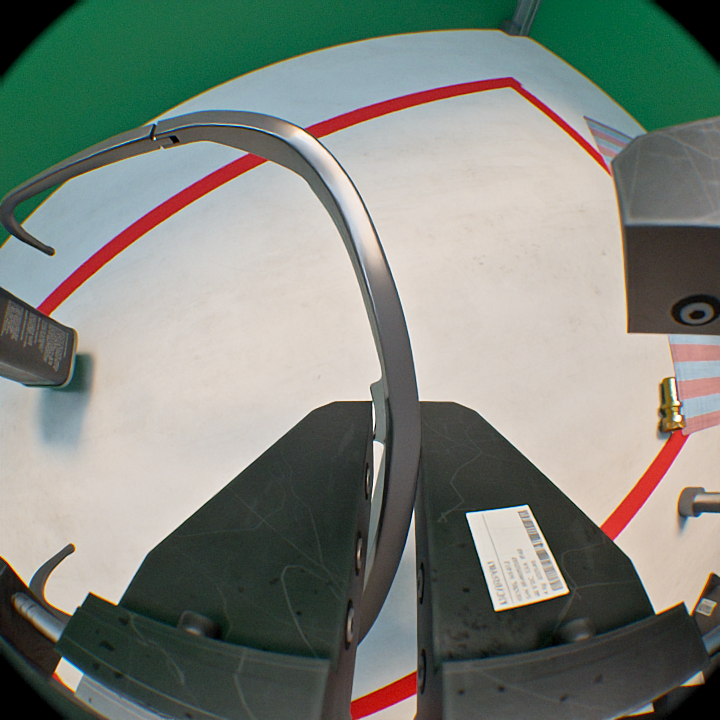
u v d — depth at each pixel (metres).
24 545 0.186
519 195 0.286
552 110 0.332
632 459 0.233
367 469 0.075
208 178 0.277
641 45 0.233
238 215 0.267
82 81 0.185
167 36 0.208
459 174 0.287
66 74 0.160
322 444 0.077
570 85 0.362
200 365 0.237
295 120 0.298
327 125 0.297
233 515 0.057
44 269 0.252
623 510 0.223
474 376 0.244
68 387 0.227
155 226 0.264
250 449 0.226
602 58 0.320
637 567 0.210
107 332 0.240
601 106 0.355
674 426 0.219
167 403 0.230
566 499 0.056
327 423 0.086
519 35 0.398
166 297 0.248
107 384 0.230
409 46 0.352
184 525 0.053
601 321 0.260
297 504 0.060
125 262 0.255
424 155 0.291
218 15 0.218
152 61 0.227
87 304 0.244
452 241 0.269
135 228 0.263
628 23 0.215
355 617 0.051
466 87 0.328
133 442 0.221
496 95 0.329
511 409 0.239
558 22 0.325
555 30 0.346
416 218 0.272
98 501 0.208
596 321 0.260
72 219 0.266
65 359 0.191
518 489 0.060
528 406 0.240
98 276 0.251
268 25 0.266
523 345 0.251
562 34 0.342
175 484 0.217
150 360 0.236
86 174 0.282
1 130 0.144
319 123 0.297
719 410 0.246
